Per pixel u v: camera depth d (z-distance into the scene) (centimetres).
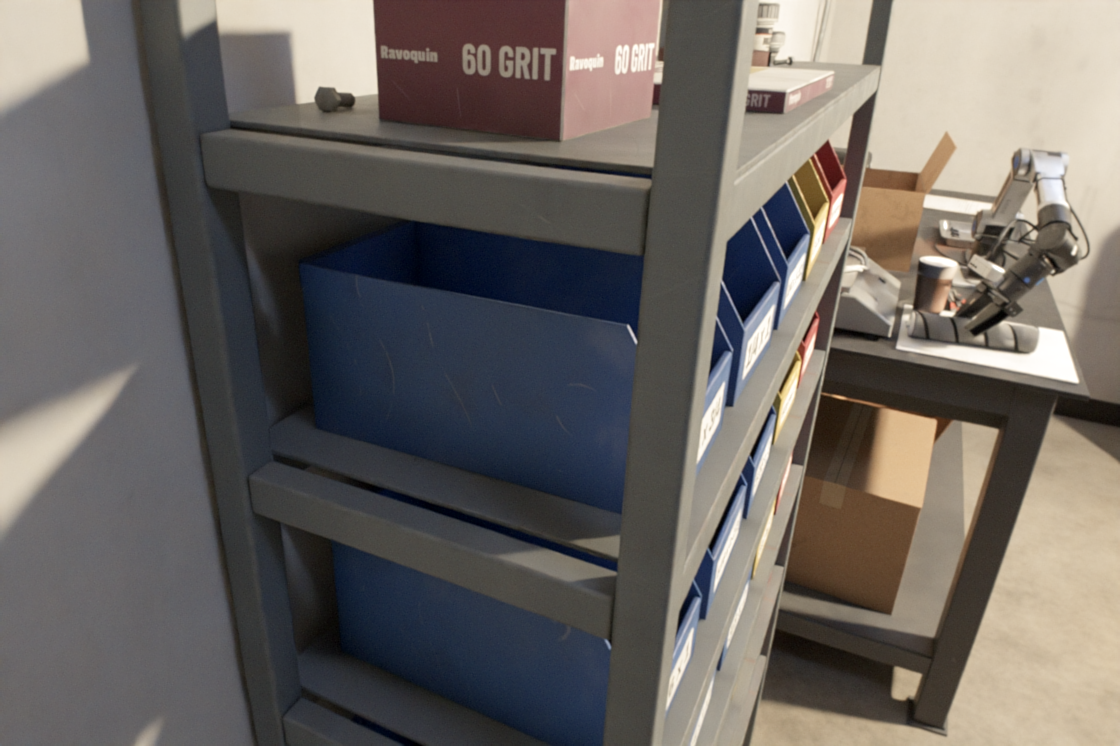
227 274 47.3
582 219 35.0
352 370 53.7
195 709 58.2
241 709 63.1
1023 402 144.2
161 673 54.4
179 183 44.9
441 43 43.2
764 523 88.0
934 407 159.1
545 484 50.2
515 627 56.4
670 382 35.7
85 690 48.6
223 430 51.2
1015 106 289.8
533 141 41.7
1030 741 173.4
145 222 46.1
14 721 44.2
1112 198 286.0
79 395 44.5
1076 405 316.3
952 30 290.1
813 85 63.4
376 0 44.4
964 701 184.3
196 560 55.4
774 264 75.3
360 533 49.4
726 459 54.9
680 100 31.1
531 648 56.4
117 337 46.0
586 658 54.2
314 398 56.2
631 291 57.7
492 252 61.5
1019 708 182.1
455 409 51.1
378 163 38.8
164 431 50.5
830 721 179.0
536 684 57.5
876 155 317.1
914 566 199.0
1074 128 283.7
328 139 53.5
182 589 54.7
